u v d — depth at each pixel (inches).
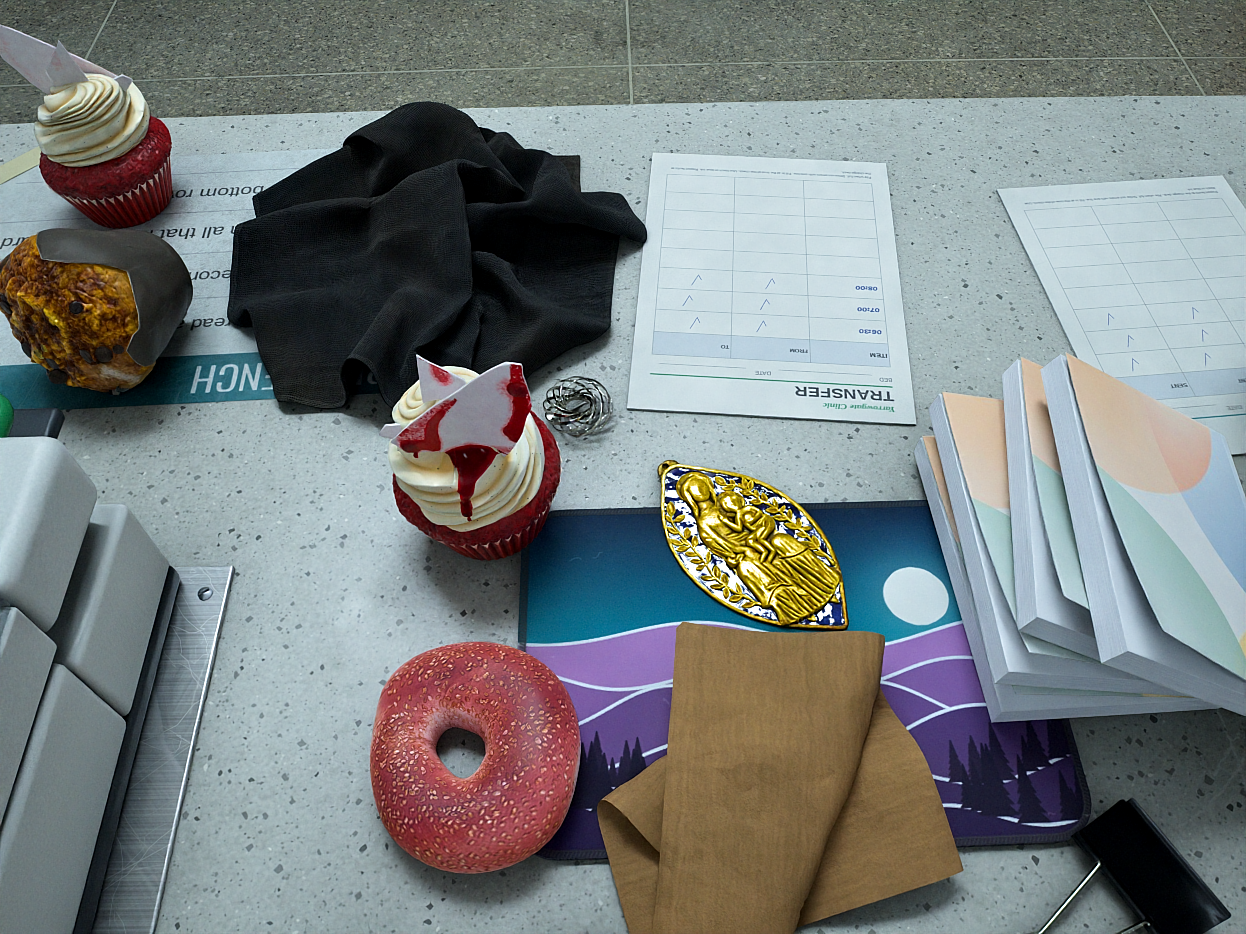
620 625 17.31
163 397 20.56
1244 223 23.31
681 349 21.12
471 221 21.91
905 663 16.85
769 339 21.26
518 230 22.69
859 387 20.47
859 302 21.87
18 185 24.61
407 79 76.65
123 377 19.57
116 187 22.21
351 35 80.33
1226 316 21.56
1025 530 15.57
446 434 15.91
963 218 23.54
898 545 18.19
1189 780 15.77
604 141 25.34
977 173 24.50
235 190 24.36
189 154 25.24
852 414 20.07
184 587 17.85
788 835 14.34
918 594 17.61
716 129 25.58
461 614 17.62
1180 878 14.14
